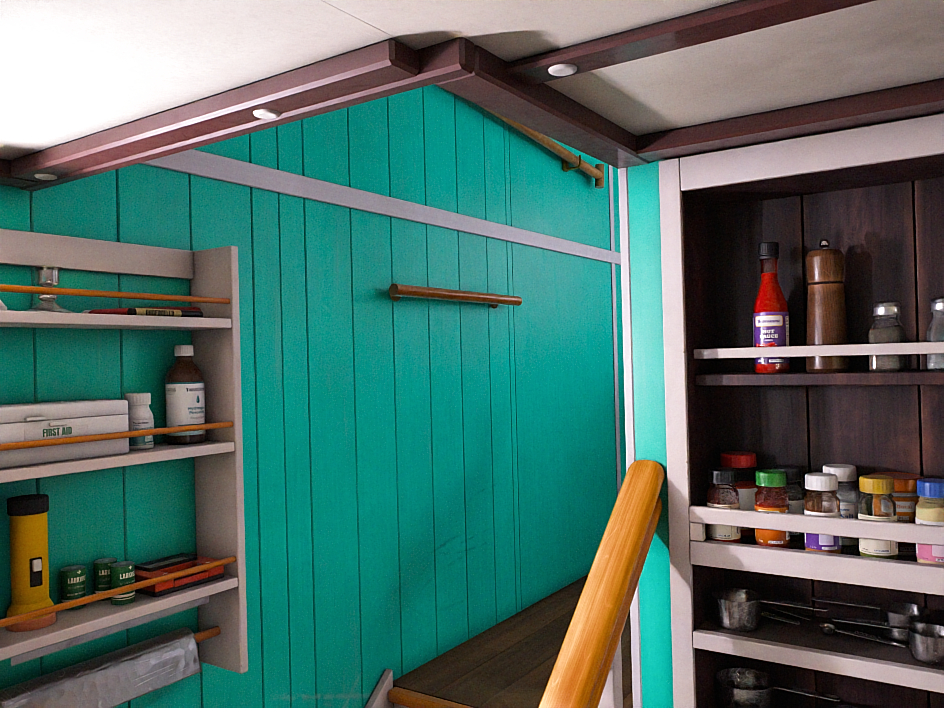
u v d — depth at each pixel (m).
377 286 1.839
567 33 0.724
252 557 1.516
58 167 1.059
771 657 1.021
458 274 2.114
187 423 1.315
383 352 1.850
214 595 1.382
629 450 1.135
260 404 1.541
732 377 1.085
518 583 2.331
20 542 1.101
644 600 1.127
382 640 1.822
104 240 1.282
